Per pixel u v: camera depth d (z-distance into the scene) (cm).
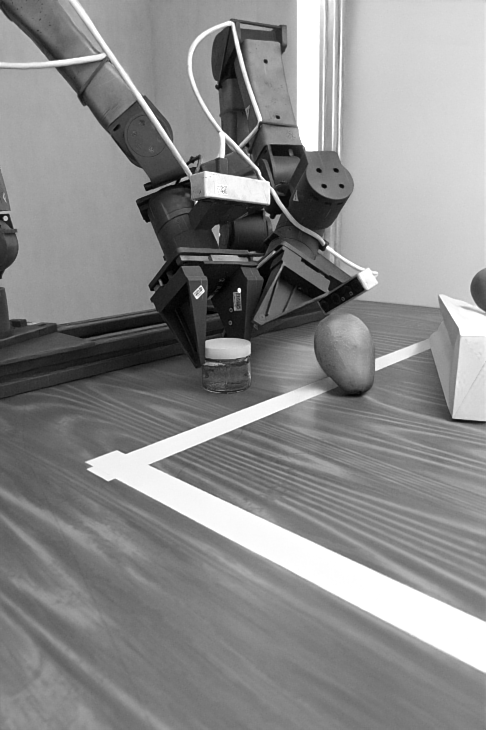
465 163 99.4
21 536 32.6
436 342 75.1
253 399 56.5
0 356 57.8
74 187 219.0
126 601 26.8
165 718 20.4
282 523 33.4
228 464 41.7
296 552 30.4
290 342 81.9
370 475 39.4
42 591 27.7
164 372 67.3
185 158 234.4
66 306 225.6
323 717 20.2
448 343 66.1
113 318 82.4
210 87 216.0
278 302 60.6
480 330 49.9
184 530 32.9
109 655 23.4
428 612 25.5
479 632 24.1
